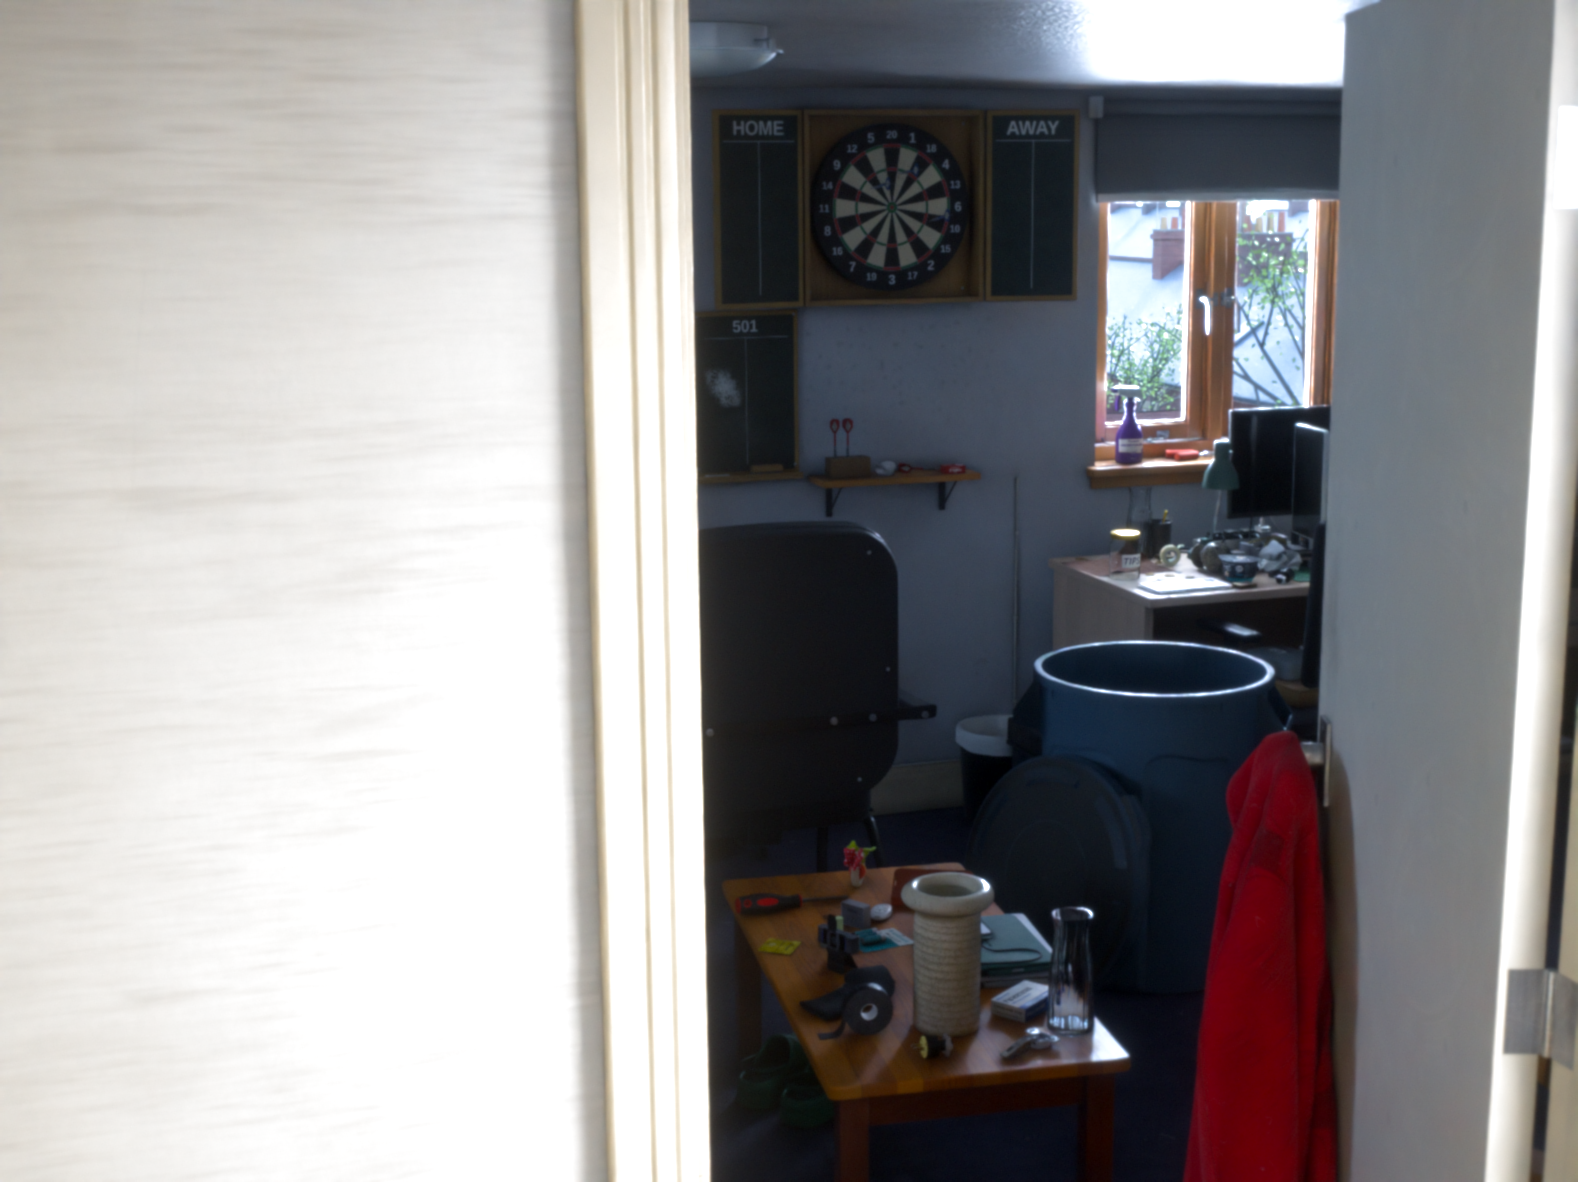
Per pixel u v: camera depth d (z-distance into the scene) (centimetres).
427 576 124.0
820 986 366.1
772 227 544.1
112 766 120.1
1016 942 375.3
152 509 118.3
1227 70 479.1
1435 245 190.9
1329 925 237.9
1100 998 458.7
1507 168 168.1
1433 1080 191.3
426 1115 130.1
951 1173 378.2
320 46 116.5
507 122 120.6
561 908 130.5
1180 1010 451.4
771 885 419.1
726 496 563.4
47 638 117.7
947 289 571.3
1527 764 167.0
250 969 124.9
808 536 429.3
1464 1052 180.8
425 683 125.1
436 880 127.6
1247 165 592.7
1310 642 507.2
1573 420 161.5
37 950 120.7
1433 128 191.4
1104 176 579.4
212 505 119.3
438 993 128.9
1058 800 455.4
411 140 119.1
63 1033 122.0
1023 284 567.8
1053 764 458.1
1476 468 177.5
